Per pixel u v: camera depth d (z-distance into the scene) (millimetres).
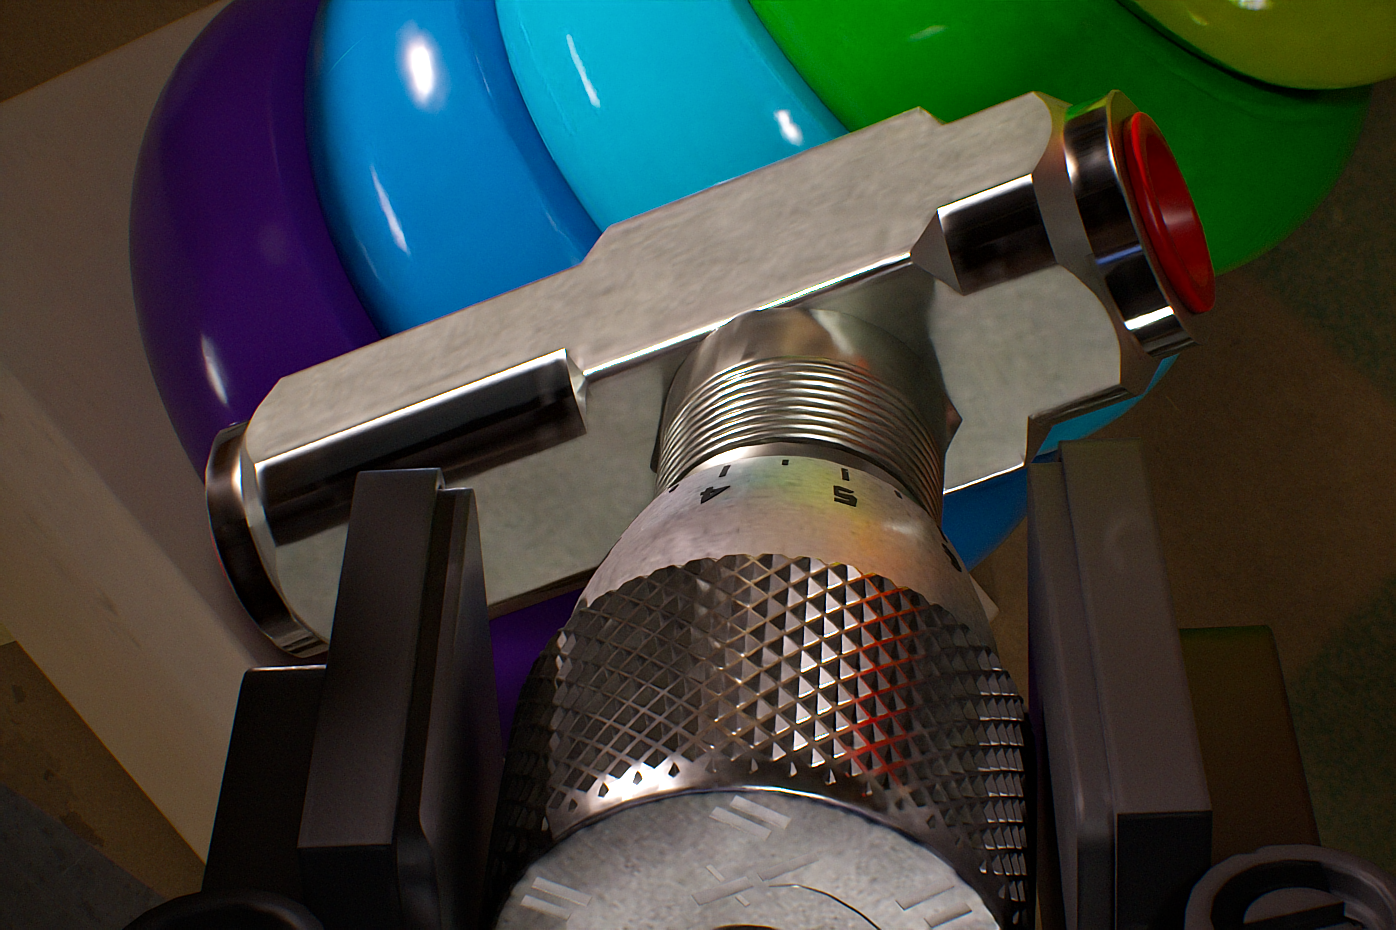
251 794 207
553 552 260
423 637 207
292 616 266
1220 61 281
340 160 302
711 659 206
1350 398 356
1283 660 373
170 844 475
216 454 268
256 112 312
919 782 201
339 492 260
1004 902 203
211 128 313
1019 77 275
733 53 283
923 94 277
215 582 307
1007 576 387
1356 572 364
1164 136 279
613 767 201
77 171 326
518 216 292
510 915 205
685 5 284
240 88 315
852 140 258
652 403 251
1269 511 366
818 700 203
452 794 202
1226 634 216
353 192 300
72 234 320
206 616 305
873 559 218
